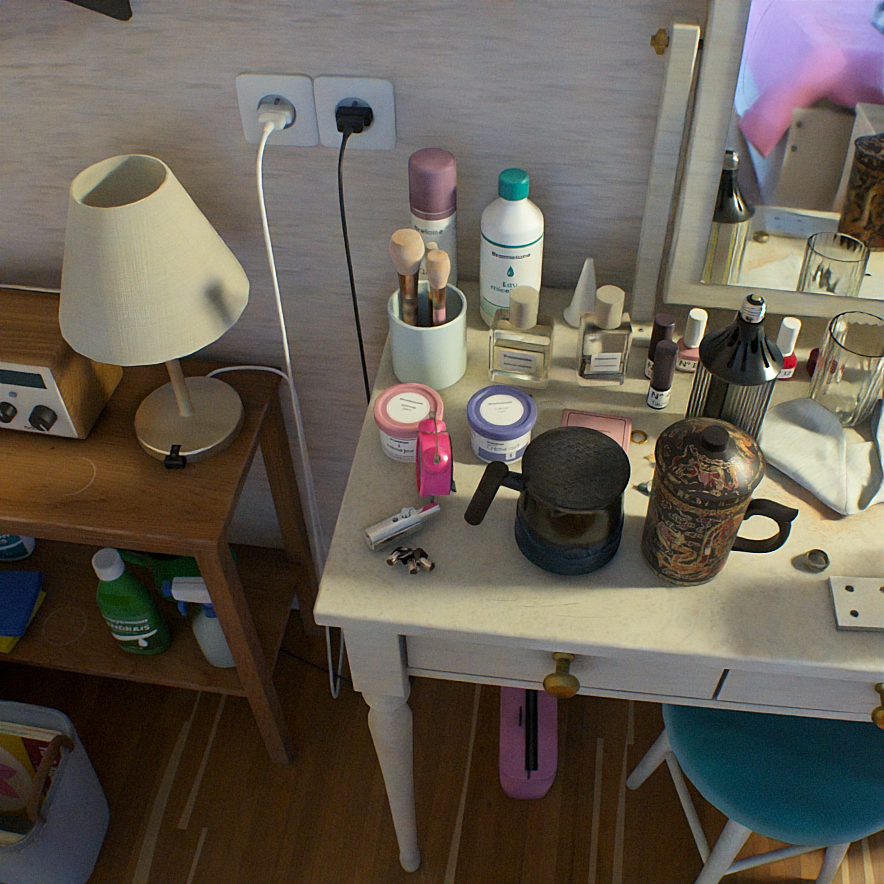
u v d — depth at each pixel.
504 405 0.898
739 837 1.111
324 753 1.508
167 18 0.914
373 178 1.024
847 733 1.037
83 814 1.310
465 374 0.994
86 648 1.389
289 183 1.043
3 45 0.955
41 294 1.122
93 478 1.107
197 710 1.560
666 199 0.910
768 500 0.759
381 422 0.885
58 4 0.914
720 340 0.838
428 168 0.917
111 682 1.595
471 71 0.917
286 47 0.923
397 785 1.127
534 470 0.775
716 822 1.419
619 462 0.778
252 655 1.241
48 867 1.245
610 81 0.904
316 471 1.409
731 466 0.728
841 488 0.870
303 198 1.056
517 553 0.845
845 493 0.865
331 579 0.830
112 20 0.922
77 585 1.463
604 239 1.041
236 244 1.116
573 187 0.998
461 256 1.085
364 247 1.095
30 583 1.429
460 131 0.968
